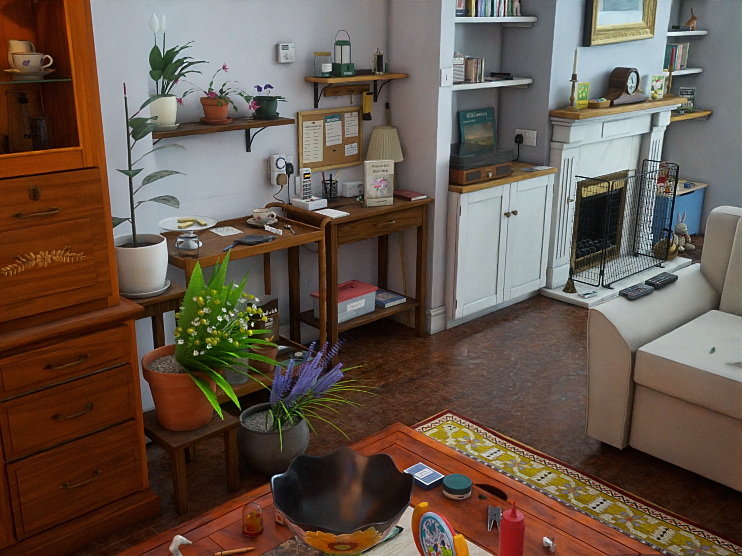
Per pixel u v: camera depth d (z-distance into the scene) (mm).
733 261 3399
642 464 3174
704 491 3003
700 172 6349
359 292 4064
